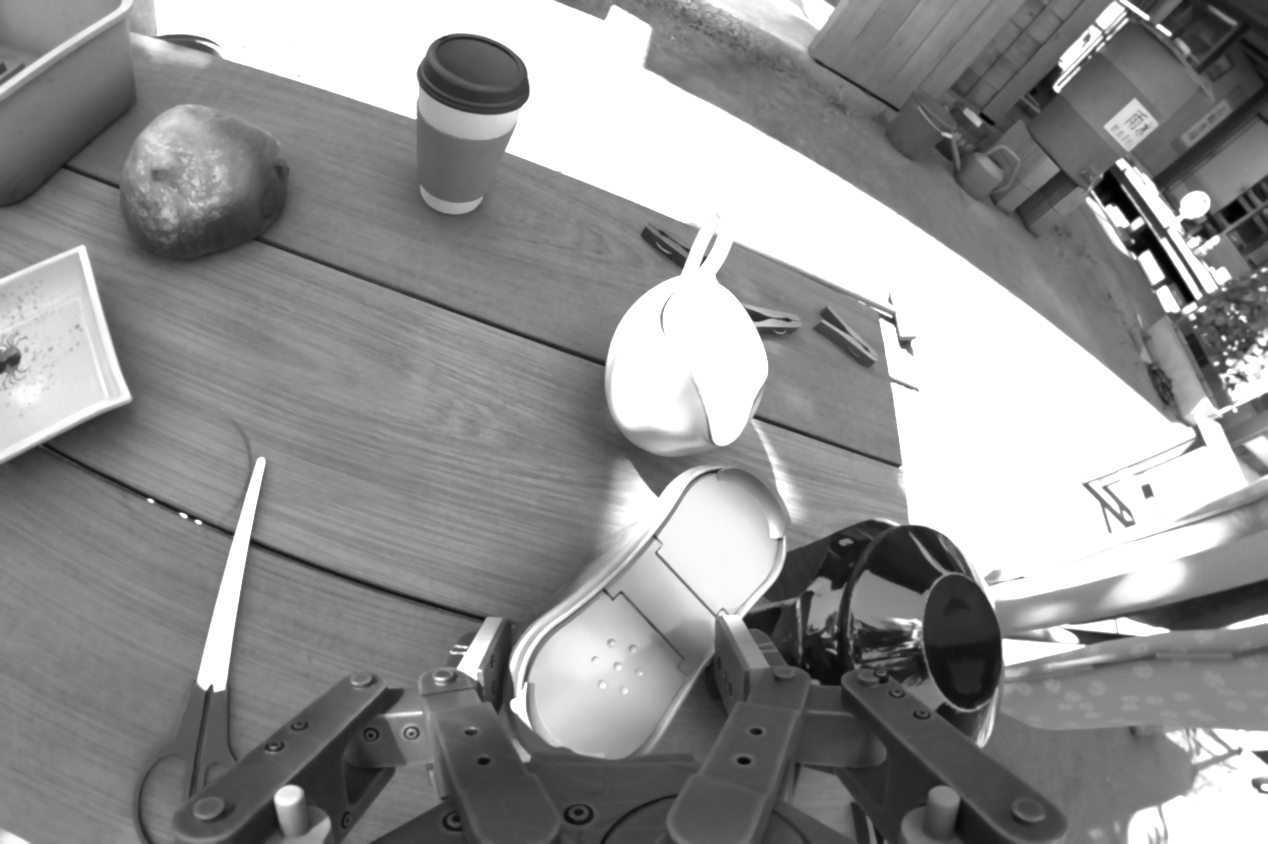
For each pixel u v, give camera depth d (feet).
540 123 4.372
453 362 0.949
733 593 0.523
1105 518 4.396
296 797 0.206
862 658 0.496
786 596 0.625
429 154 0.972
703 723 0.741
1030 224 7.812
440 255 1.064
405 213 1.092
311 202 1.027
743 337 0.916
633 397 0.782
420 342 0.947
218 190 0.801
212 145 0.789
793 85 6.917
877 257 5.129
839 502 1.065
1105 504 4.531
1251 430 7.302
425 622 0.707
